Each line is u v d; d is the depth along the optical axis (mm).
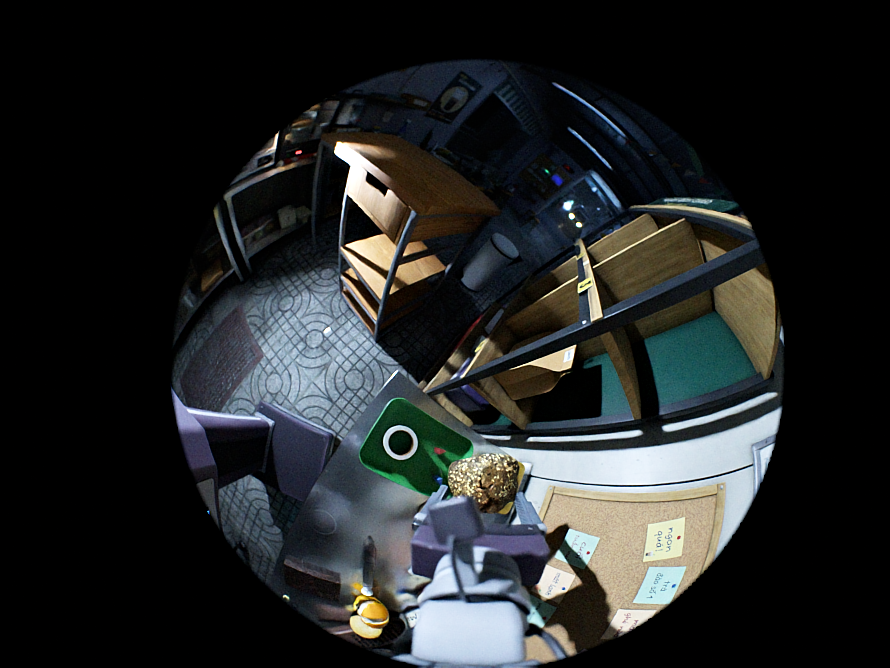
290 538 108
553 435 514
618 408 368
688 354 252
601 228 595
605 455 335
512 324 643
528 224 4175
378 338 1099
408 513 294
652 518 141
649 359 362
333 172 606
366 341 1054
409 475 327
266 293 612
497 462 227
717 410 140
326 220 952
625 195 2273
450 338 1468
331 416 805
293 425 509
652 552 88
